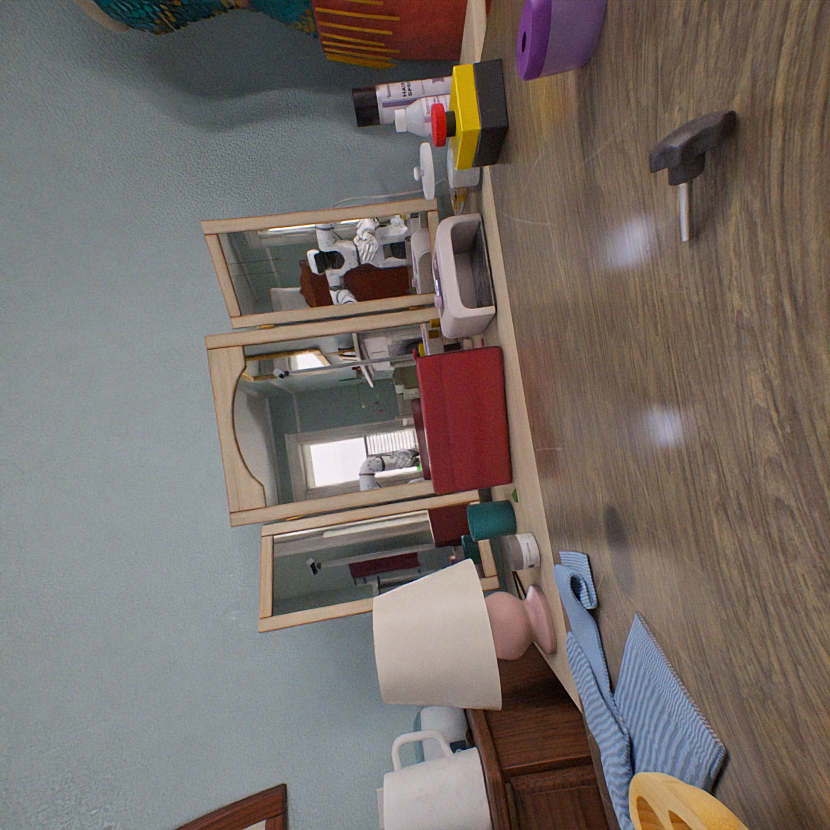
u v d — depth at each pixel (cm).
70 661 116.2
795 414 21.6
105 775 115.5
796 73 21.3
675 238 27.5
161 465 119.4
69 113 123.3
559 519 56.1
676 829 30.6
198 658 117.3
